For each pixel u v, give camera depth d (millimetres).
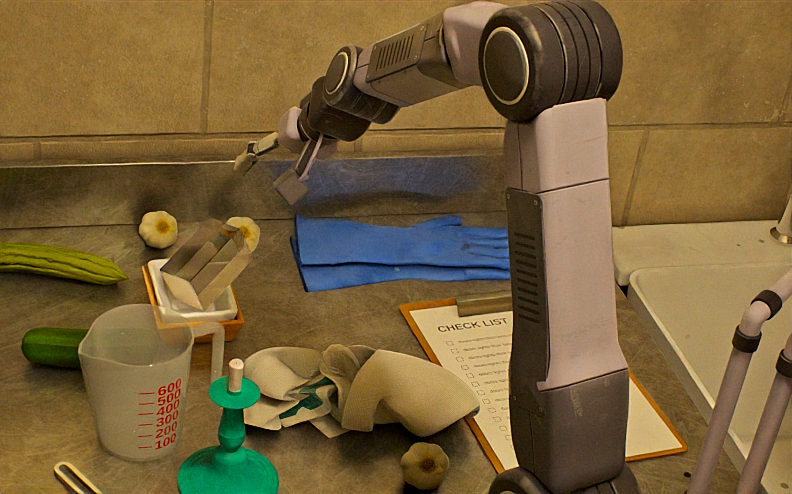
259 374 1517
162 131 1762
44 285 1675
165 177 1777
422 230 1844
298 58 1751
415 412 1495
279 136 1346
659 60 1885
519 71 988
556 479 1061
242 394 1364
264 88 1763
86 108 1719
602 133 1020
